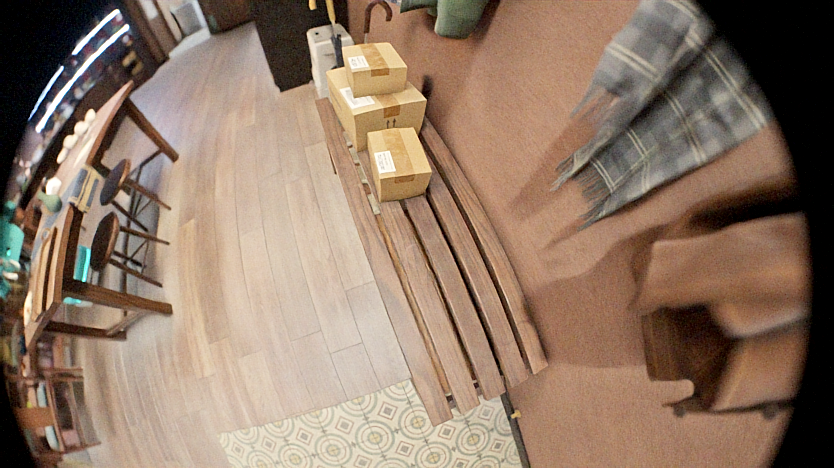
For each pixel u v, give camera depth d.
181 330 0.891
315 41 0.757
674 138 0.119
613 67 0.100
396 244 0.599
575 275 0.410
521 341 0.579
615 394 0.347
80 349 0.691
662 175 0.140
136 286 0.893
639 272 0.222
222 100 1.241
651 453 0.232
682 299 0.097
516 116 0.382
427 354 0.549
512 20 0.231
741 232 0.052
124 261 0.757
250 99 1.245
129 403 0.729
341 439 0.878
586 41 0.155
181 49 1.627
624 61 0.085
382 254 0.590
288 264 1.015
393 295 0.571
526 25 0.217
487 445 0.917
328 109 0.690
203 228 1.012
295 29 0.824
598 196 0.294
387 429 0.906
